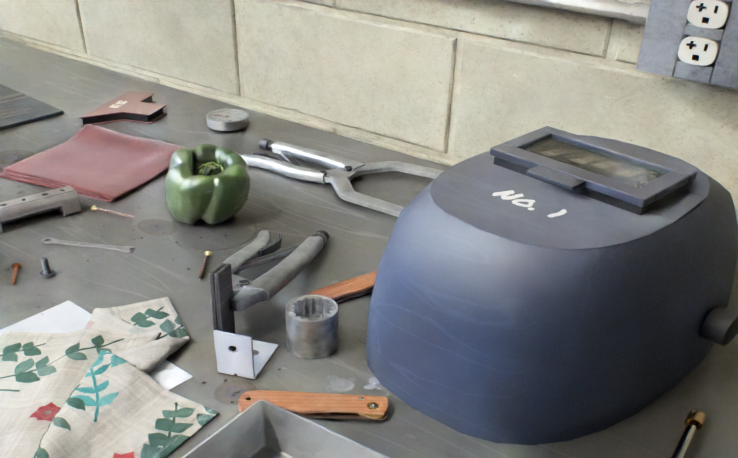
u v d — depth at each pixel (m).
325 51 1.099
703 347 0.677
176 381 0.659
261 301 0.713
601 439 0.607
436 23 0.978
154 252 0.840
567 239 0.563
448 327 0.580
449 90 1.011
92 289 0.778
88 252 0.838
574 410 0.589
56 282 0.788
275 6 1.115
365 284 0.775
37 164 1.010
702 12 0.739
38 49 1.461
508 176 0.652
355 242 0.863
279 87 1.182
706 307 0.643
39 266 0.813
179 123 1.155
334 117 1.145
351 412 0.621
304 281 0.794
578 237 0.566
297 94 1.168
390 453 0.592
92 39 1.393
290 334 0.682
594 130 0.920
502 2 0.915
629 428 0.618
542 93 0.937
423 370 0.609
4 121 1.138
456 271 0.568
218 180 0.844
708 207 0.622
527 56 0.927
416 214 0.617
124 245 0.852
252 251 0.798
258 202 0.942
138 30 1.310
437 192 0.625
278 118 1.176
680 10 0.752
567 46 0.893
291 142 1.099
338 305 0.759
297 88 1.162
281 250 0.812
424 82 1.027
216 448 0.549
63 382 0.644
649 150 0.702
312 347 0.680
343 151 1.074
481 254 0.567
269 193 0.963
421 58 1.013
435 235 0.591
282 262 0.768
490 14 0.930
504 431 0.596
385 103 1.080
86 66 1.378
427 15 0.980
